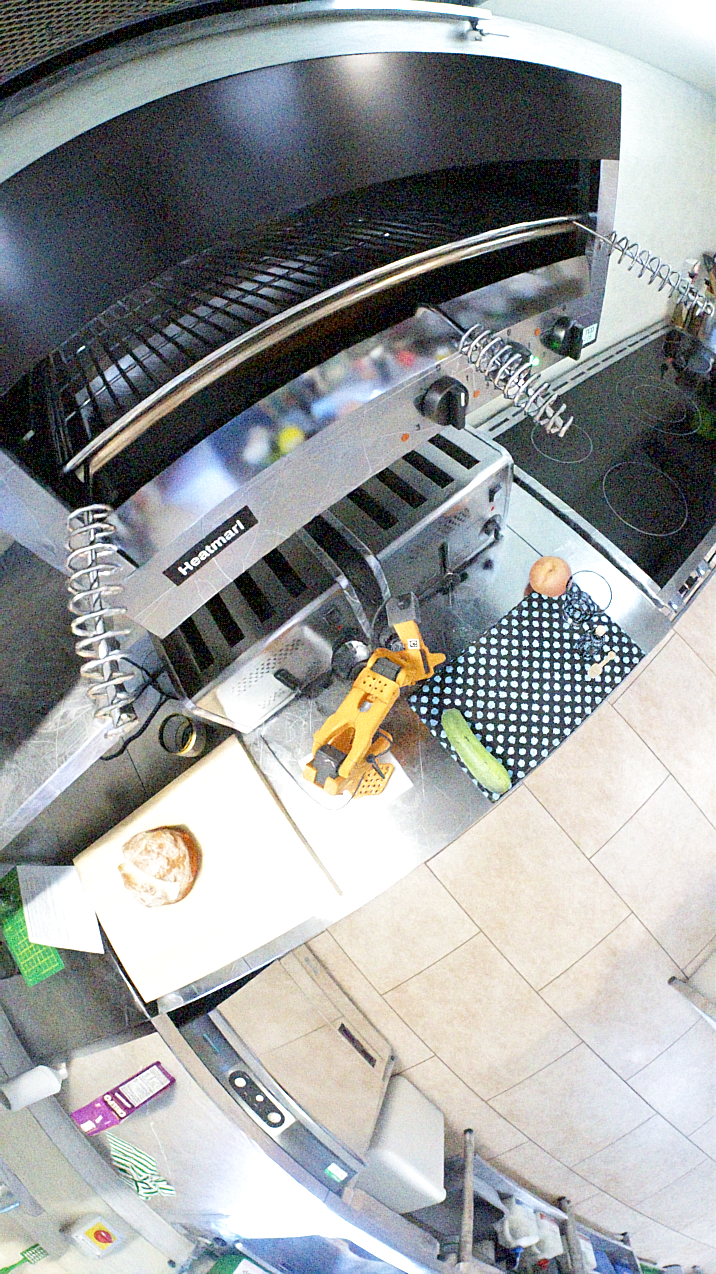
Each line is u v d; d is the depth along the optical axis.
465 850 1.416
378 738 0.595
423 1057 1.109
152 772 0.793
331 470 0.321
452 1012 1.175
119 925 0.661
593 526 0.793
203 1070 0.557
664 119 0.319
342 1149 0.503
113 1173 0.355
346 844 0.680
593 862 1.297
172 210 0.116
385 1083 0.943
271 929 0.625
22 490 0.173
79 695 0.375
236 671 0.599
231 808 0.720
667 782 1.336
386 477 0.713
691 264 0.812
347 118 0.109
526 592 0.785
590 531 0.789
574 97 0.113
